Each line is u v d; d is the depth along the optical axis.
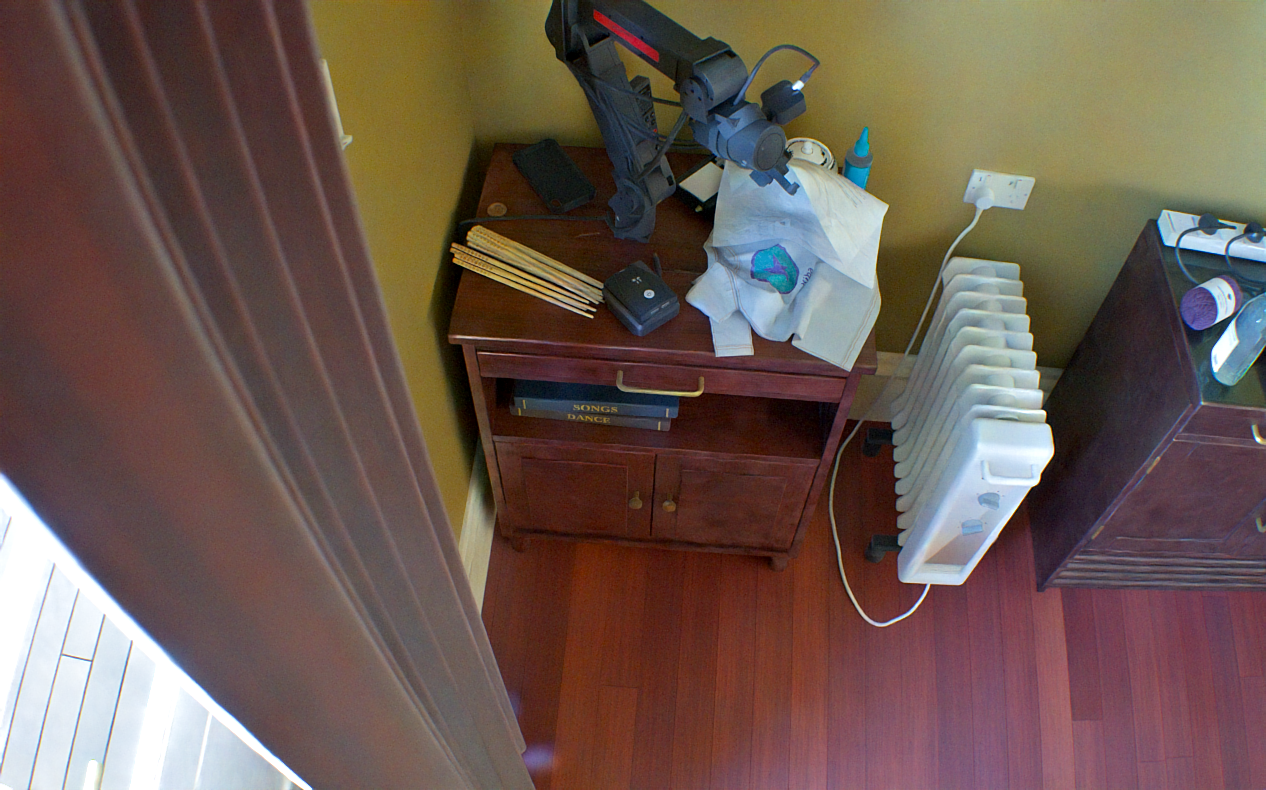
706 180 1.589
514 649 2.007
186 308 0.376
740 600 2.077
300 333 0.532
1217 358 1.431
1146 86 1.455
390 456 0.738
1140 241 1.672
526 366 1.521
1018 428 1.575
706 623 2.049
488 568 2.101
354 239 0.637
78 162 0.292
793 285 1.506
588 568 2.108
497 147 1.665
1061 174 1.648
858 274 1.517
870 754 1.902
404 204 1.299
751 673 1.992
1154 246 1.613
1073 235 1.772
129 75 0.333
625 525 1.939
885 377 2.183
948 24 1.419
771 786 1.867
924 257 1.870
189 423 0.412
